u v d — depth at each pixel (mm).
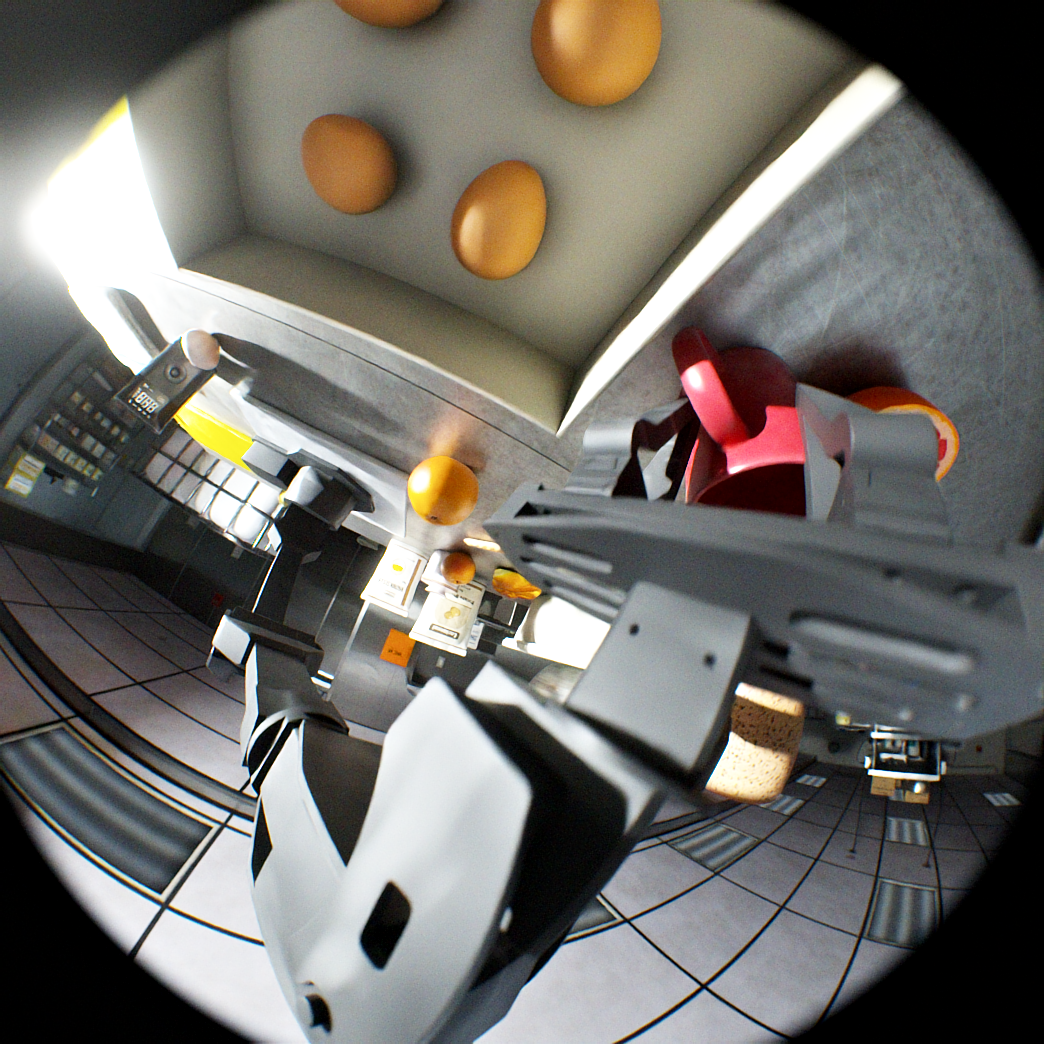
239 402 305
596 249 101
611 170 67
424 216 99
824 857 886
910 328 55
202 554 2674
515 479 318
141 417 177
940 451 63
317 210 94
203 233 71
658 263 97
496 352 145
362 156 56
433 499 275
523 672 3477
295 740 69
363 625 2822
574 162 68
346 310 113
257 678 106
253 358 230
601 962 479
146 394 176
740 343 116
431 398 237
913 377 69
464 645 798
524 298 135
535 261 114
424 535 639
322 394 268
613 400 186
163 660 1288
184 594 2404
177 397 215
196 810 564
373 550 3916
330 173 57
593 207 83
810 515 65
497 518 92
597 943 601
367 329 115
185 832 421
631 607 55
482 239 82
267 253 101
